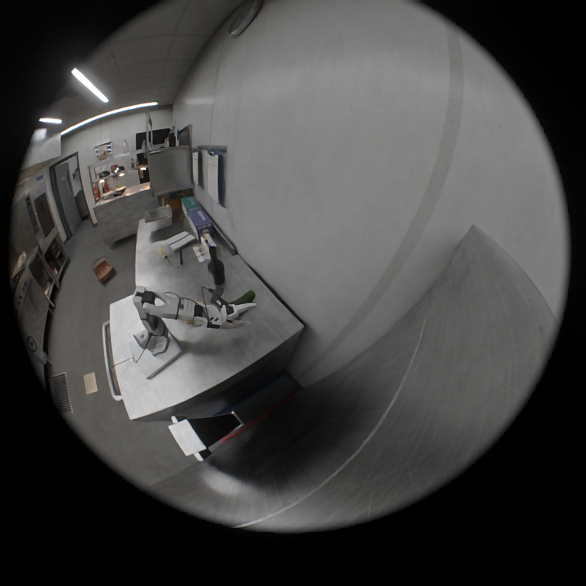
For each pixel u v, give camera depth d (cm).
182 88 135.2
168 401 25.9
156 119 223.1
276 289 76.0
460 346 6.0
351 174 32.7
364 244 36.1
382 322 37.5
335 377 40.2
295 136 39.8
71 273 112.2
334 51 19.3
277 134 44.3
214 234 115.7
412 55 9.4
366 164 29.2
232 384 44.8
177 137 198.5
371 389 14.2
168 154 111.6
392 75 15.5
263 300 65.0
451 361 5.9
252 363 43.8
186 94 119.2
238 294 65.3
